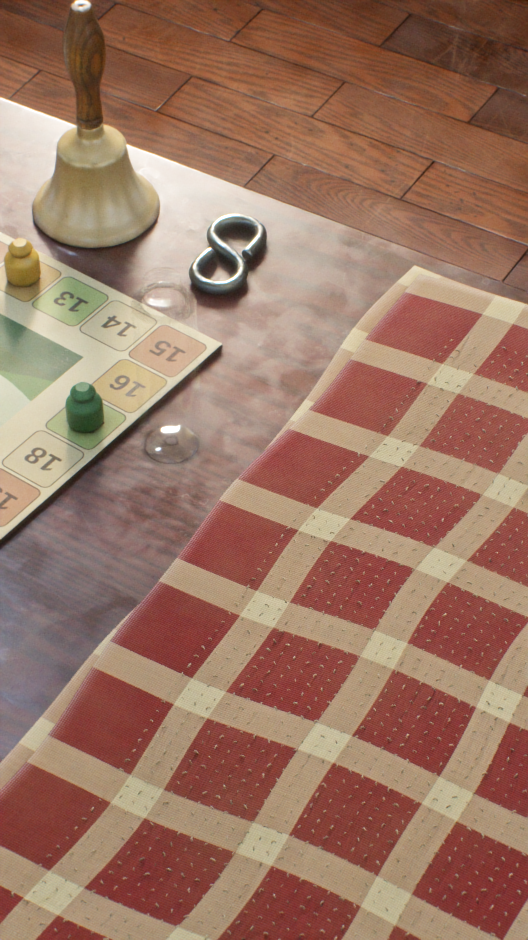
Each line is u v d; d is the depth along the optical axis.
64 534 1.284
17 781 1.151
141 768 1.158
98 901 1.104
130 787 1.150
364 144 2.432
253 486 1.294
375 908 1.100
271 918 1.096
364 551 1.260
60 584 1.258
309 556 1.259
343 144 2.432
